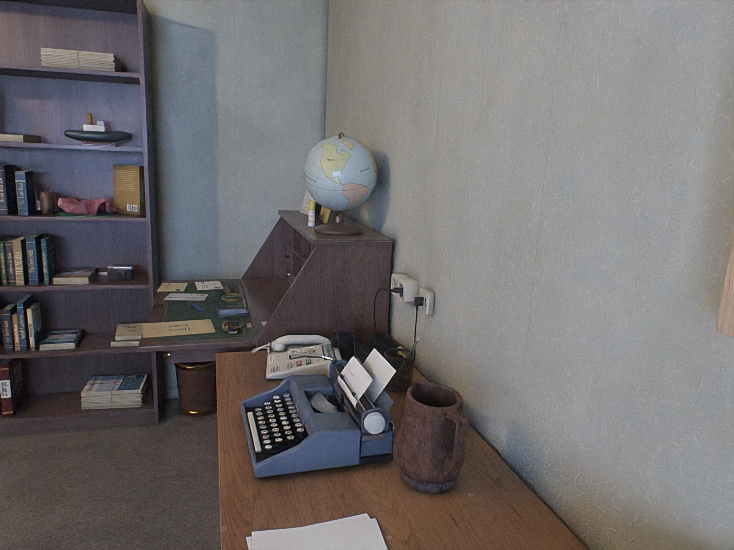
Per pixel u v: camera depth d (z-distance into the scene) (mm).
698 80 700
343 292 1844
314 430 1077
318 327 1847
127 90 2652
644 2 785
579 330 936
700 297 703
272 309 2171
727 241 665
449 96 1426
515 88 1118
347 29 2453
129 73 2395
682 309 730
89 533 1956
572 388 957
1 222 2629
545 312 1031
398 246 1834
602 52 870
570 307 959
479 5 1260
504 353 1179
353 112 2376
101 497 2160
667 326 755
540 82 1034
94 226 2740
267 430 1205
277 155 2932
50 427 2636
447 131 1441
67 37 2541
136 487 2234
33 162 2612
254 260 2673
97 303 2821
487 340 1251
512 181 1136
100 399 2693
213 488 2248
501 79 1171
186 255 2918
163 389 3025
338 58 2632
